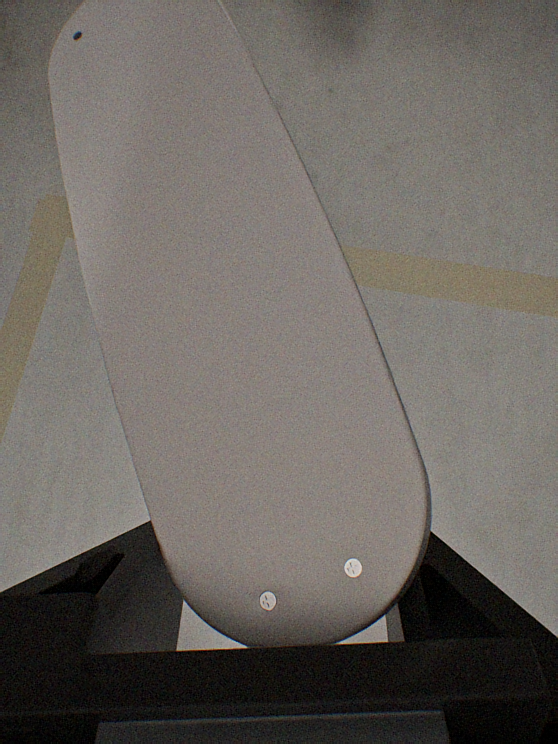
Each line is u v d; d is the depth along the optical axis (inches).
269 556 4.09
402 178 19.80
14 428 19.58
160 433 4.67
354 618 3.79
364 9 21.48
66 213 21.16
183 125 5.62
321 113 20.75
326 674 2.68
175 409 4.69
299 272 4.71
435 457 17.64
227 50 5.73
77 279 20.52
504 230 18.94
